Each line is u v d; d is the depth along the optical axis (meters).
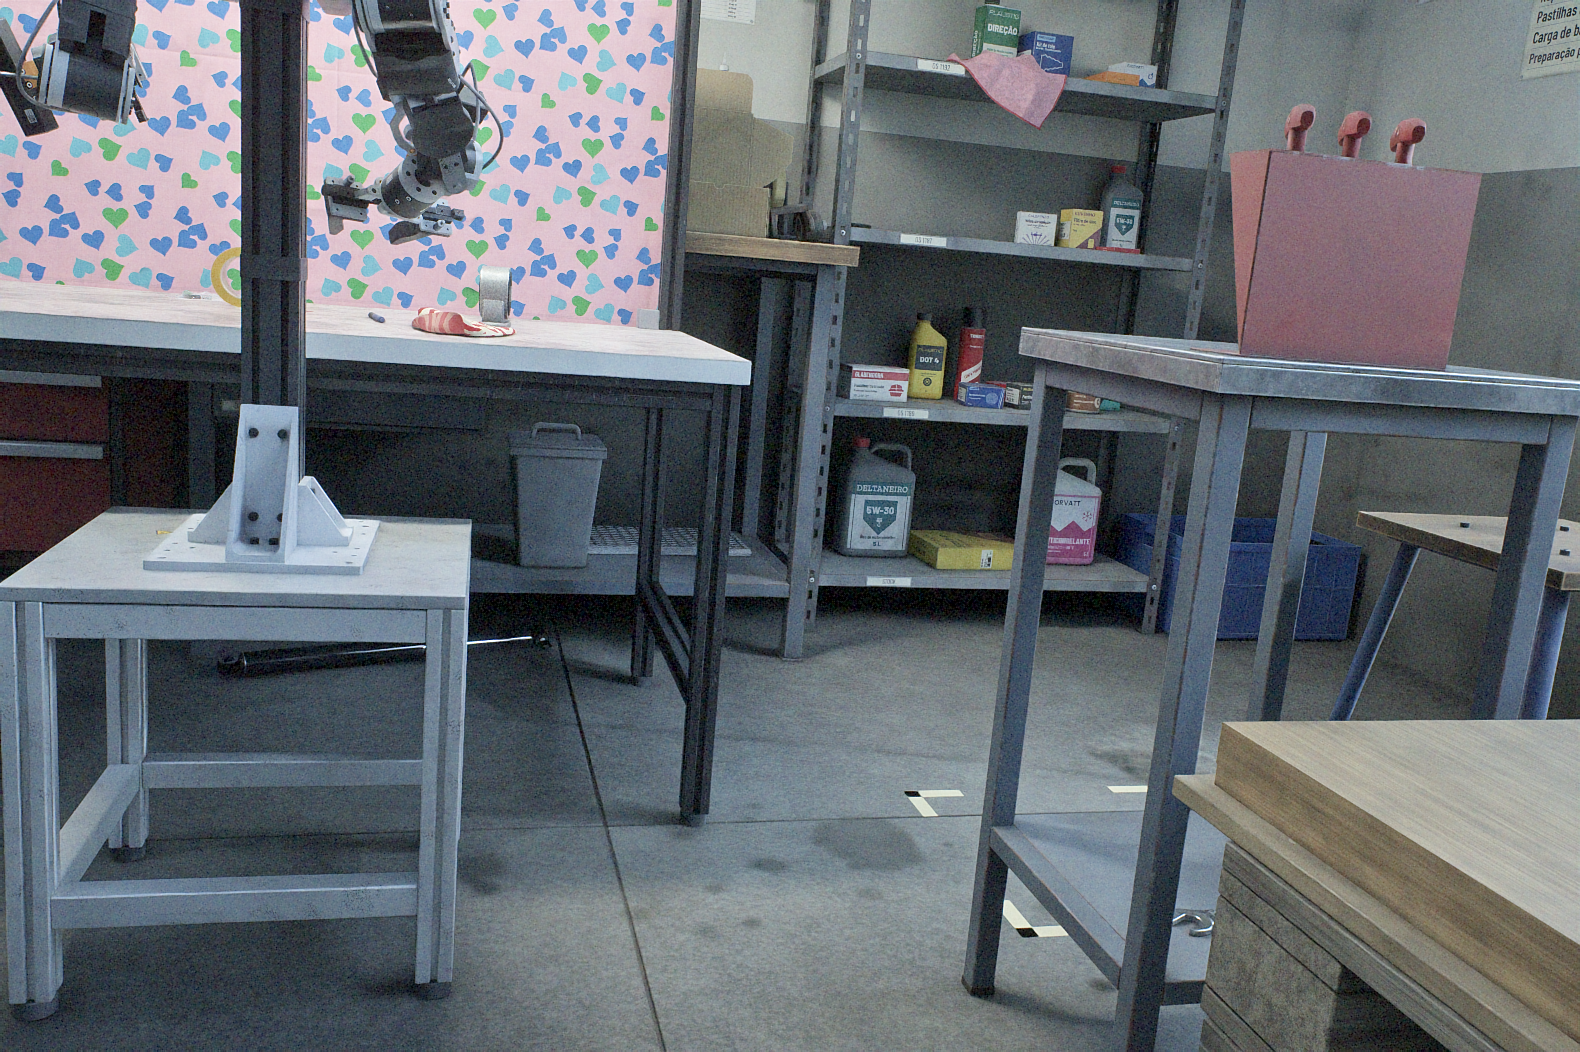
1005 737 1.495
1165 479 3.240
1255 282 1.090
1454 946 0.819
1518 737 1.093
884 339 3.347
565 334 2.074
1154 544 3.271
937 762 2.306
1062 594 3.631
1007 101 2.932
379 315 1.993
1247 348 1.102
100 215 2.226
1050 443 1.432
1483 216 3.051
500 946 1.579
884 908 1.755
